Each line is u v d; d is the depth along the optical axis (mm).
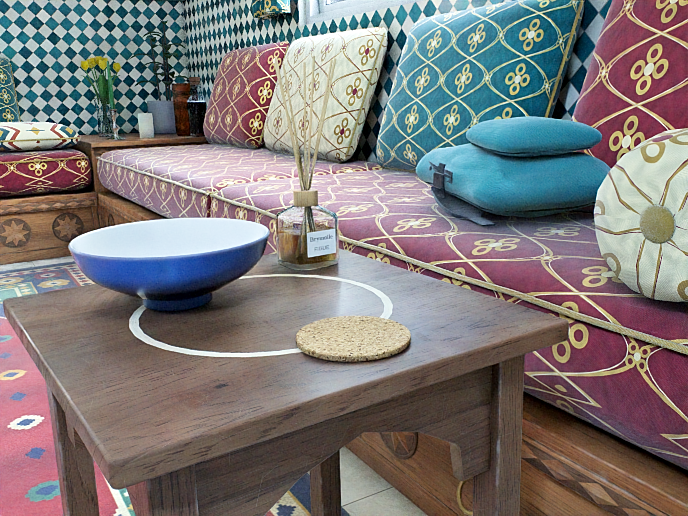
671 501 709
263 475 513
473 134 1107
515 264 921
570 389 817
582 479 808
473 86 1584
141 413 466
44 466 1323
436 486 1110
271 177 1960
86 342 604
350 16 2360
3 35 3390
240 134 2738
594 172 1077
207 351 574
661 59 1190
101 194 3013
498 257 955
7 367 1815
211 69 3563
